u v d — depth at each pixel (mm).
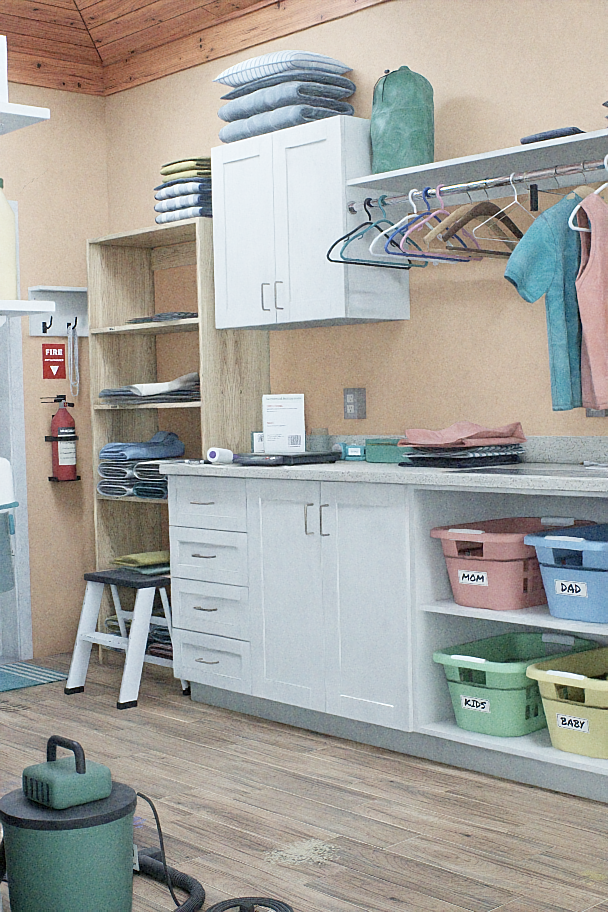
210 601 4696
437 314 4582
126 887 2750
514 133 4290
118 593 5709
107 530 5664
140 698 4977
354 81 4826
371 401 4845
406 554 3957
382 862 3139
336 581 4188
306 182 4578
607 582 3510
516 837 3291
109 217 6054
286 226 4655
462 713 3910
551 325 3600
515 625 4296
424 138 4369
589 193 3750
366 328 4845
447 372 4561
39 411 5830
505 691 3787
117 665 5616
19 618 5766
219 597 4655
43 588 5859
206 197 5060
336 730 4340
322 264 4538
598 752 3560
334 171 4459
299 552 4325
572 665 3839
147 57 5744
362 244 4507
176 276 5693
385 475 3958
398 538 3975
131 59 5834
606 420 4081
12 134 5708
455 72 4463
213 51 5400
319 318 4551
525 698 3810
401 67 4414
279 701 4427
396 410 4752
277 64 4669
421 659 3982
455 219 4015
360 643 4132
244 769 3975
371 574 4080
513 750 3706
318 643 4266
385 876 3045
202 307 5016
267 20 5141
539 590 3868
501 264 4359
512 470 3845
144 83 5796
